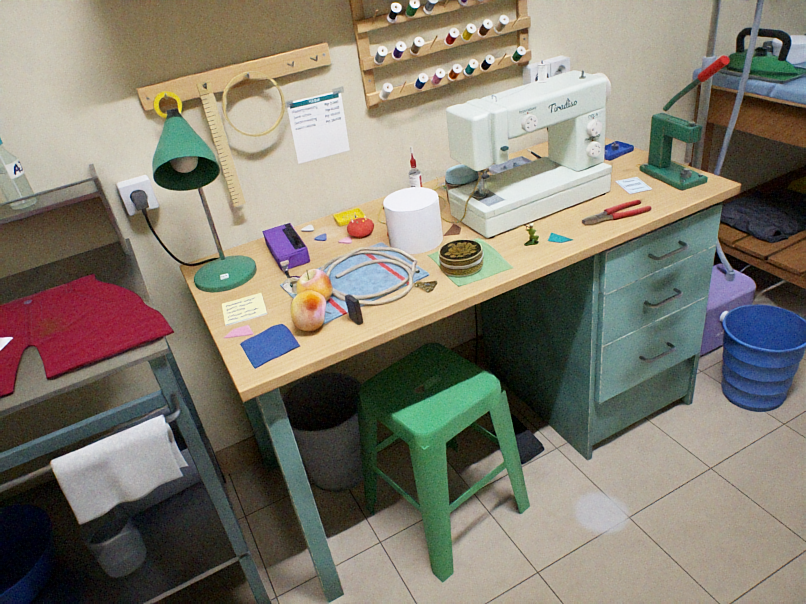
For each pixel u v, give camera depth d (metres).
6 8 1.271
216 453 1.979
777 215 2.394
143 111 1.467
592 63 1.995
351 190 1.802
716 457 1.839
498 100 1.469
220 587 1.701
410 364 1.640
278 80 1.576
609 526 1.698
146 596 1.416
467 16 1.733
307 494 1.417
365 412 1.606
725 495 1.731
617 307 1.608
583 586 1.570
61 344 1.198
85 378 1.106
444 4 1.656
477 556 1.677
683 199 1.569
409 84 1.709
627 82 2.094
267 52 1.536
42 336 1.233
